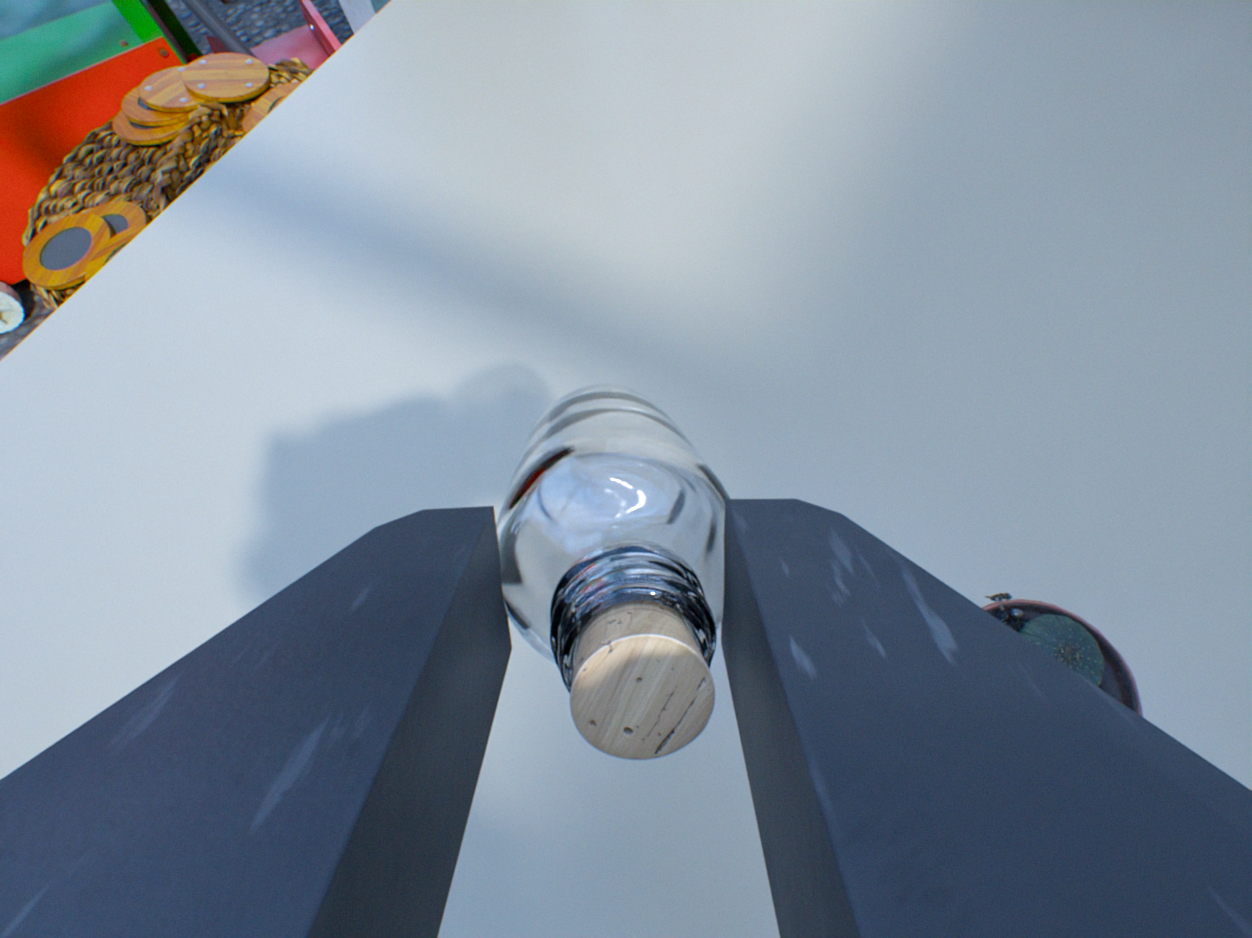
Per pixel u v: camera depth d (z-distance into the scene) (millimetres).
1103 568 254
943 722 53
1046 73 373
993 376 294
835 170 356
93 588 291
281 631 67
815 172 357
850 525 84
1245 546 253
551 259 348
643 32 424
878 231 336
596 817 234
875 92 379
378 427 314
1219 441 272
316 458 309
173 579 290
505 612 98
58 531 306
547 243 354
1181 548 255
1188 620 243
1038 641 190
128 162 802
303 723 55
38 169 1290
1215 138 341
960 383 294
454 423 310
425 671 61
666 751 69
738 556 81
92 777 51
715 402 302
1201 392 281
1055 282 312
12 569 299
